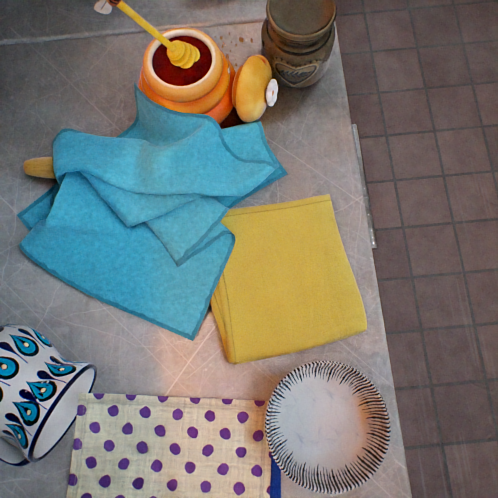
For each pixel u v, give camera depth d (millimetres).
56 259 484
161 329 470
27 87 537
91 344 467
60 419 439
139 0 564
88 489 433
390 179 1479
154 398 452
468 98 1543
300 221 486
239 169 496
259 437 442
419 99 1545
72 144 476
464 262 1412
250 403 449
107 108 530
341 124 521
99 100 532
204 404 450
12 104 532
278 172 507
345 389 444
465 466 1276
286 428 437
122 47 549
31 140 521
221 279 471
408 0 1638
